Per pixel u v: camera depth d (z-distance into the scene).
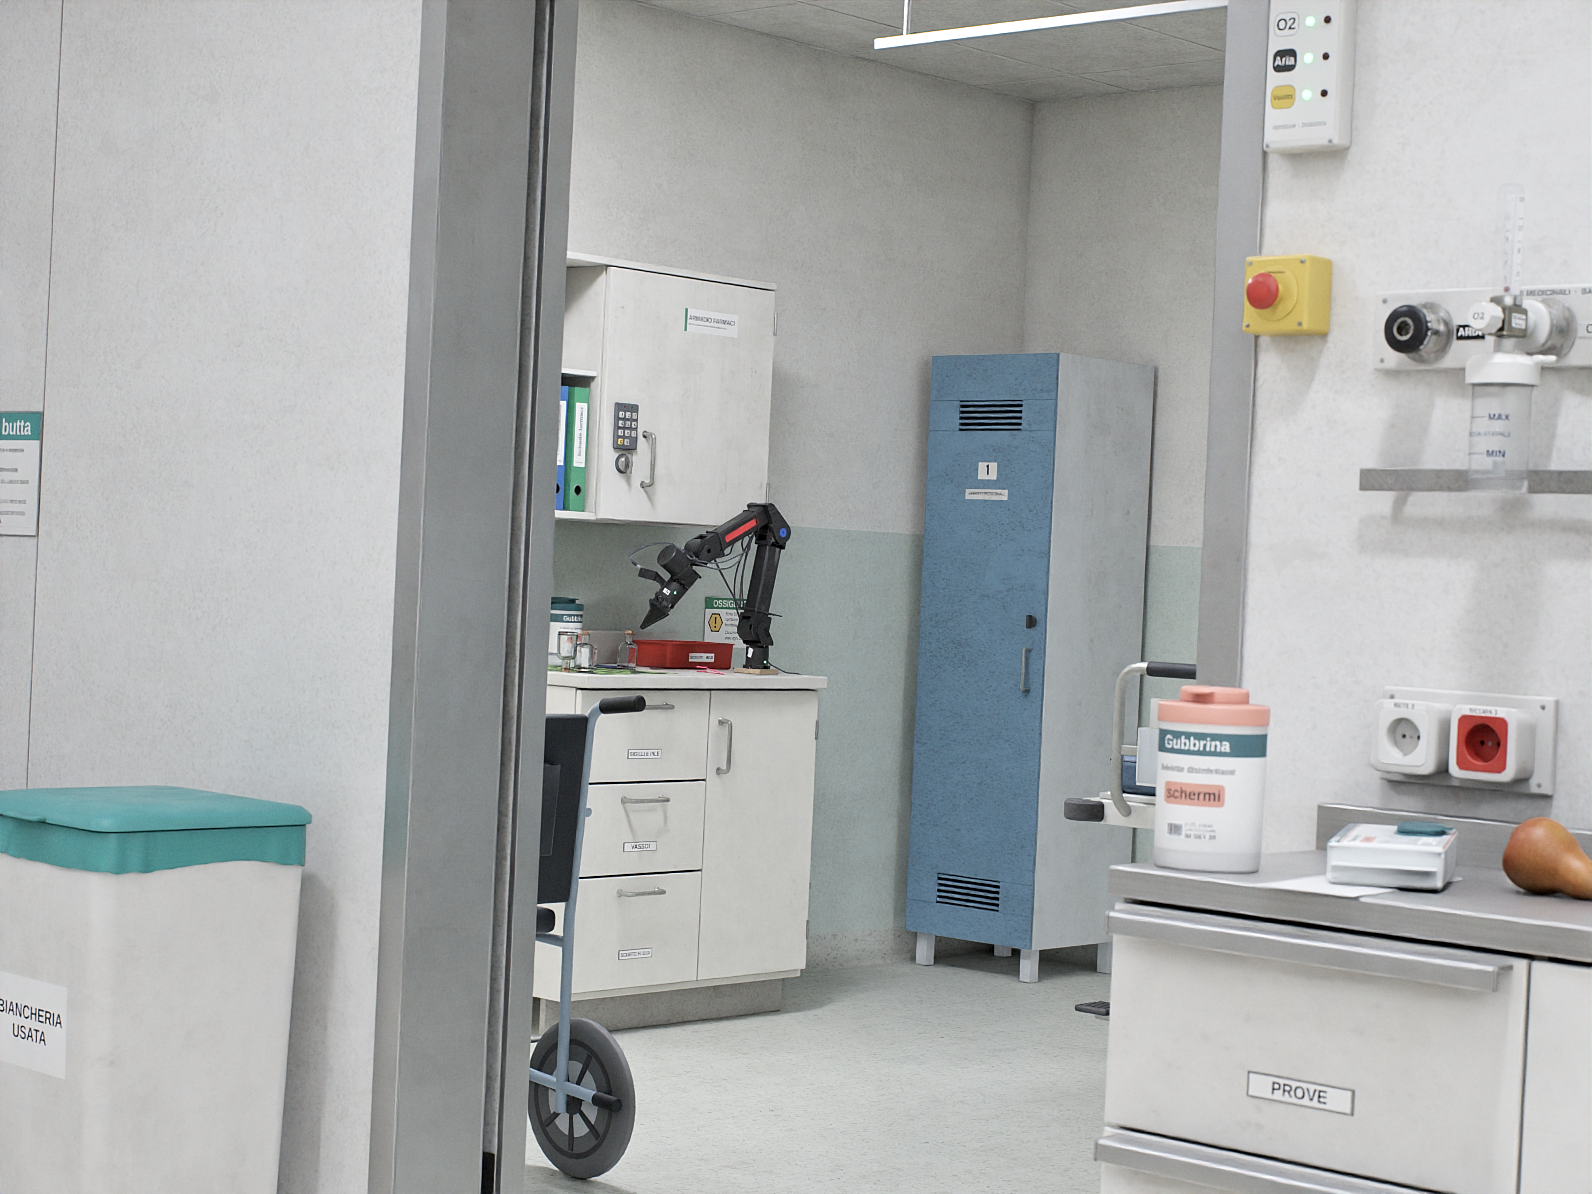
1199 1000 2.665
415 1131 4.117
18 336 4.850
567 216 4.246
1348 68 3.027
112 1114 3.909
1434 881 2.607
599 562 7.578
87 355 4.702
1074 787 8.284
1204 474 8.401
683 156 7.751
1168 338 8.504
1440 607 2.950
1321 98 3.029
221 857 4.012
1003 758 8.238
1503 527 2.903
